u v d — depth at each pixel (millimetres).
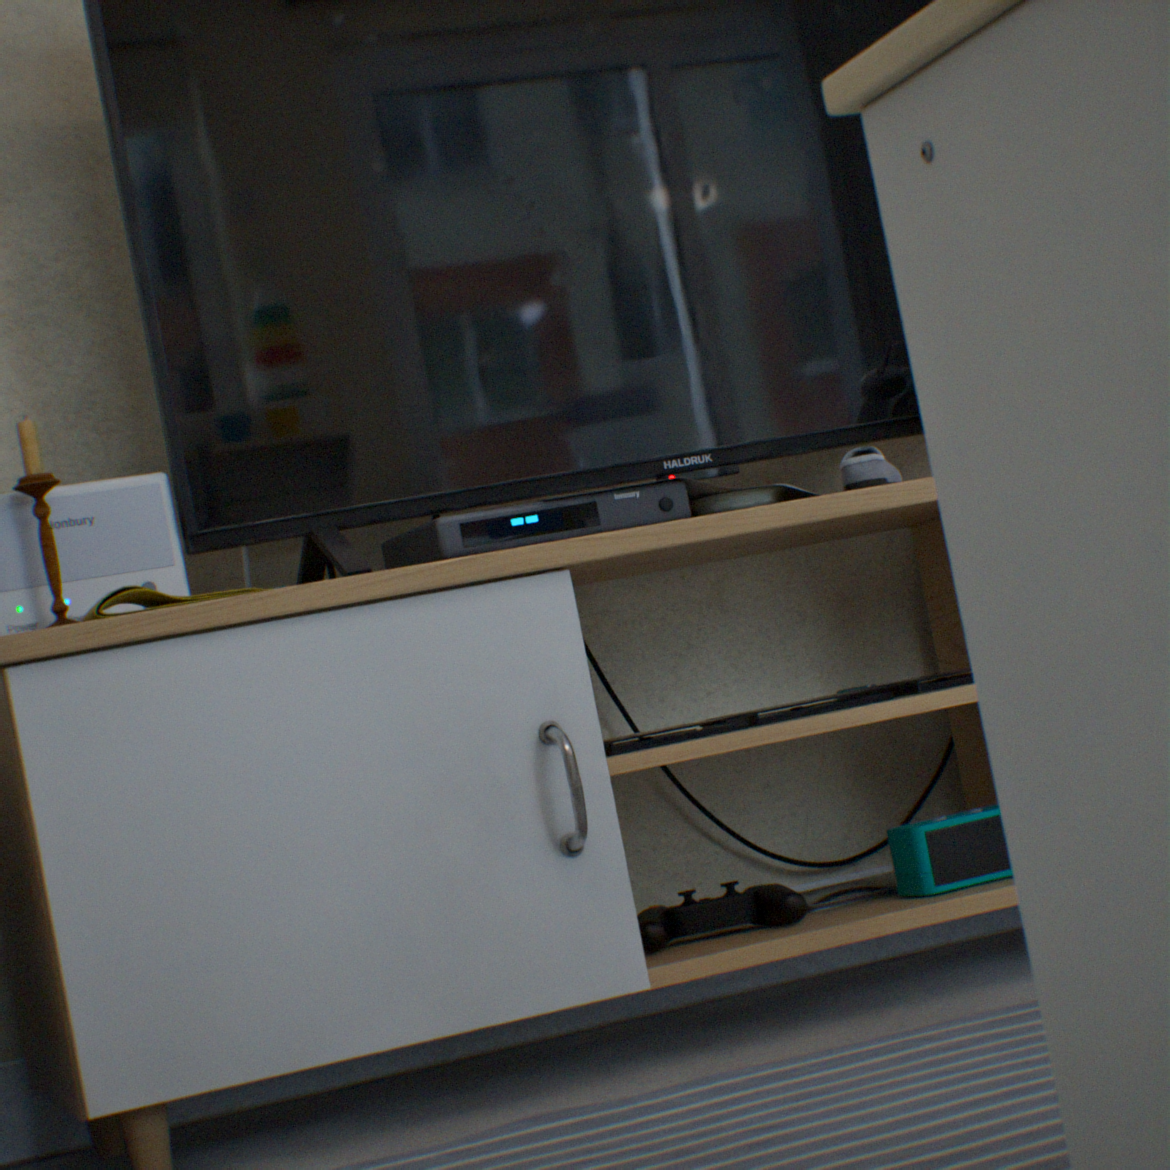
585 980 2282
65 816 2160
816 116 2656
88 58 2662
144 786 2182
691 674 2795
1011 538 978
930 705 2441
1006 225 943
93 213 2648
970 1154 1649
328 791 2229
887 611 2873
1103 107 871
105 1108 2146
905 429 2653
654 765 2352
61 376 2622
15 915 2370
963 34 944
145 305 2424
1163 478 874
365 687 2247
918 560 2840
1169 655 889
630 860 2754
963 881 2488
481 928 2258
